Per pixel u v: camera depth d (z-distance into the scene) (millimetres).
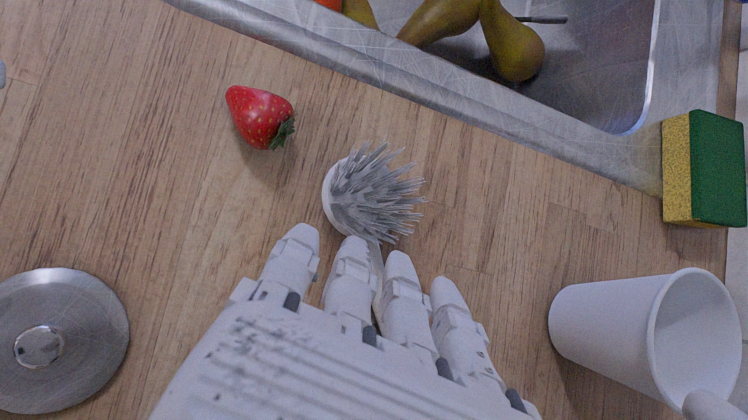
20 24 235
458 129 343
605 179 405
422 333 133
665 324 344
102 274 241
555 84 541
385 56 320
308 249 155
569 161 386
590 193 396
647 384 283
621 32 480
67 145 240
